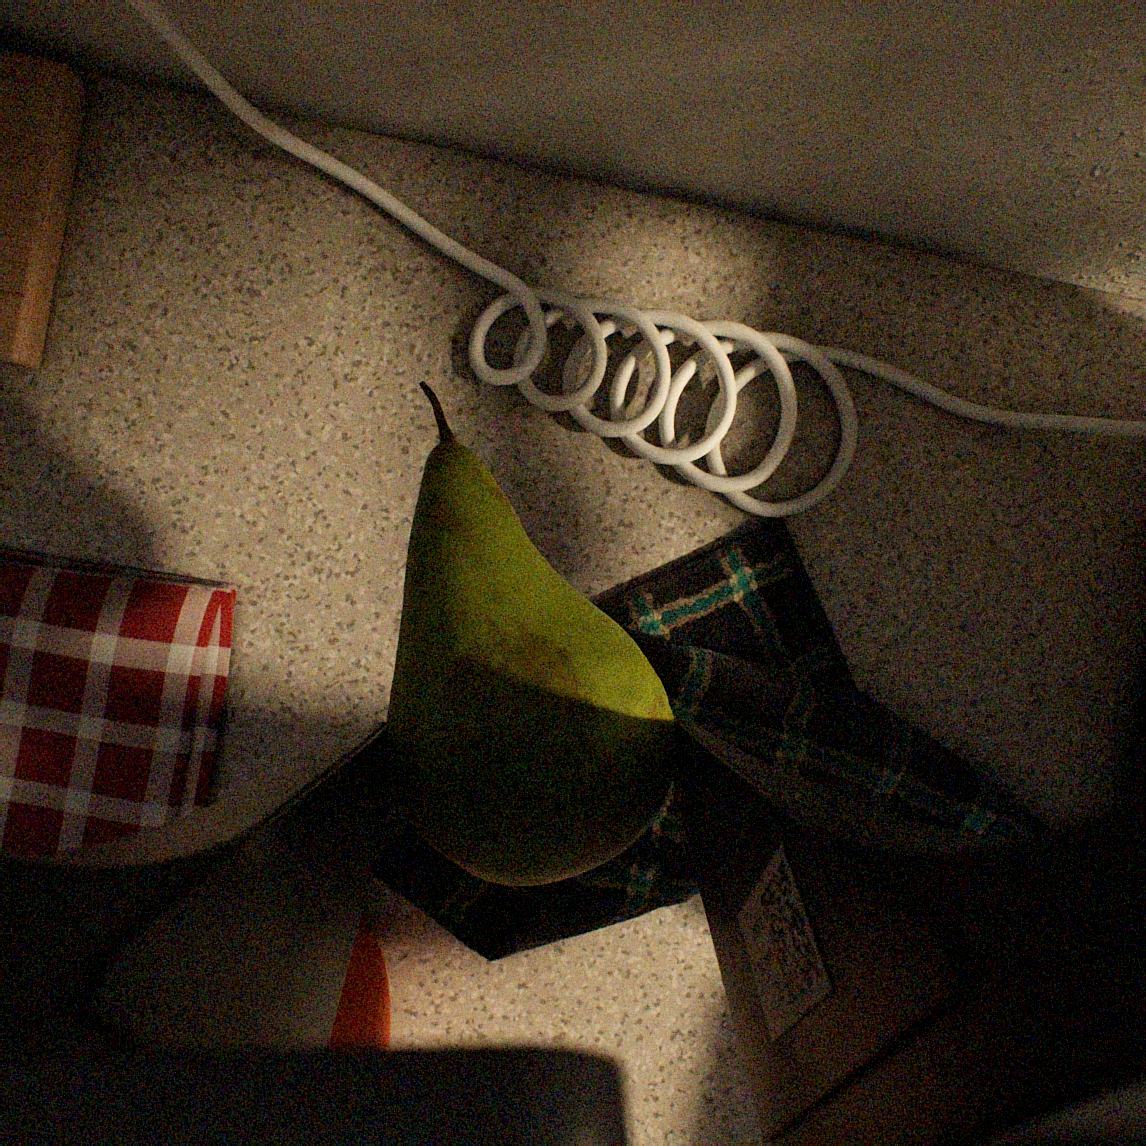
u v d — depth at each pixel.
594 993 0.279
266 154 0.266
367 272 0.268
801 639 0.275
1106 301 0.282
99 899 0.052
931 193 0.249
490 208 0.270
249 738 0.271
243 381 0.267
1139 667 0.286
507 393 0.272
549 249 0.271
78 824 0.261
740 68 0.206
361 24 0.218
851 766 0.254
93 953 0.051
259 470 0.268
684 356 0.275
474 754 0.114
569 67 0.219
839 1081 0.073
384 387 0.270
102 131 0.263
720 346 0.262
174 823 0.079
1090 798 0.286
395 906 0.275
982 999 0.051
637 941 0.279
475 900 0.271
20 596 0.260
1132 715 0.286
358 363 0.269
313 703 0.271
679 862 0.247
